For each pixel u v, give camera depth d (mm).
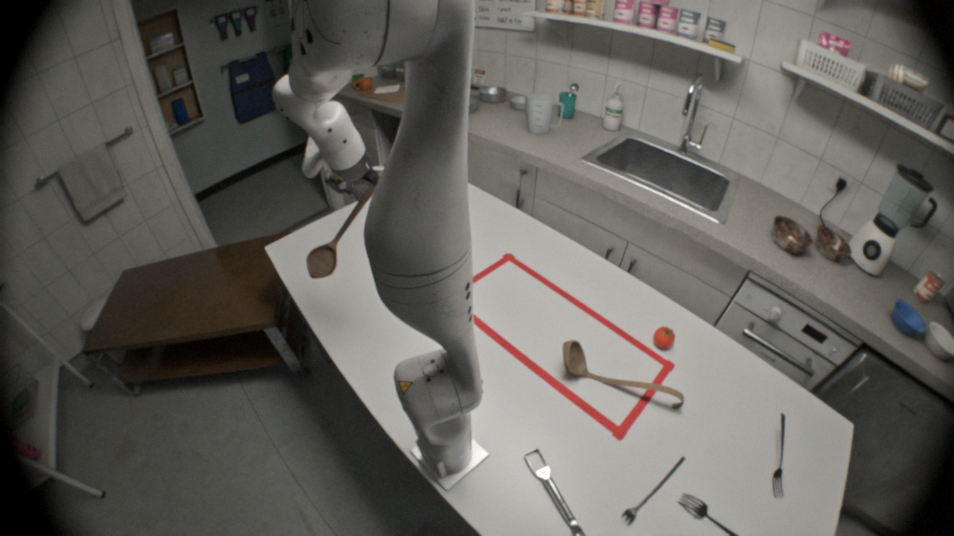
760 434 609
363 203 743
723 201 1008
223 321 1186
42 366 1049
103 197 1133
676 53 1142
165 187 1479
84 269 1197
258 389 1429
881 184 750
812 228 926
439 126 227
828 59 627
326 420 1355
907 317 575
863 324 594
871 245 705
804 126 910
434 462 531
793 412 633
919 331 498
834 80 634
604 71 1411
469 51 198
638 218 1063
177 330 1127
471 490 580
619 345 832
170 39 1741
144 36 1636
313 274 768
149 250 1526
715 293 973
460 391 403
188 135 2383
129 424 1138
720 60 955
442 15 172
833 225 955
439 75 210
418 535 1024
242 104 2584
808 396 657
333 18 141
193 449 1139
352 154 553
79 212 1047
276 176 3033
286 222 2449
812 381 786
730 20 913
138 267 1407
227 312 1222
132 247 1426
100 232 1228
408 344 835
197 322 1170
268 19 2398
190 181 2590
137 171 1302
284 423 1319
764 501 489
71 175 950
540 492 575
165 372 1251
